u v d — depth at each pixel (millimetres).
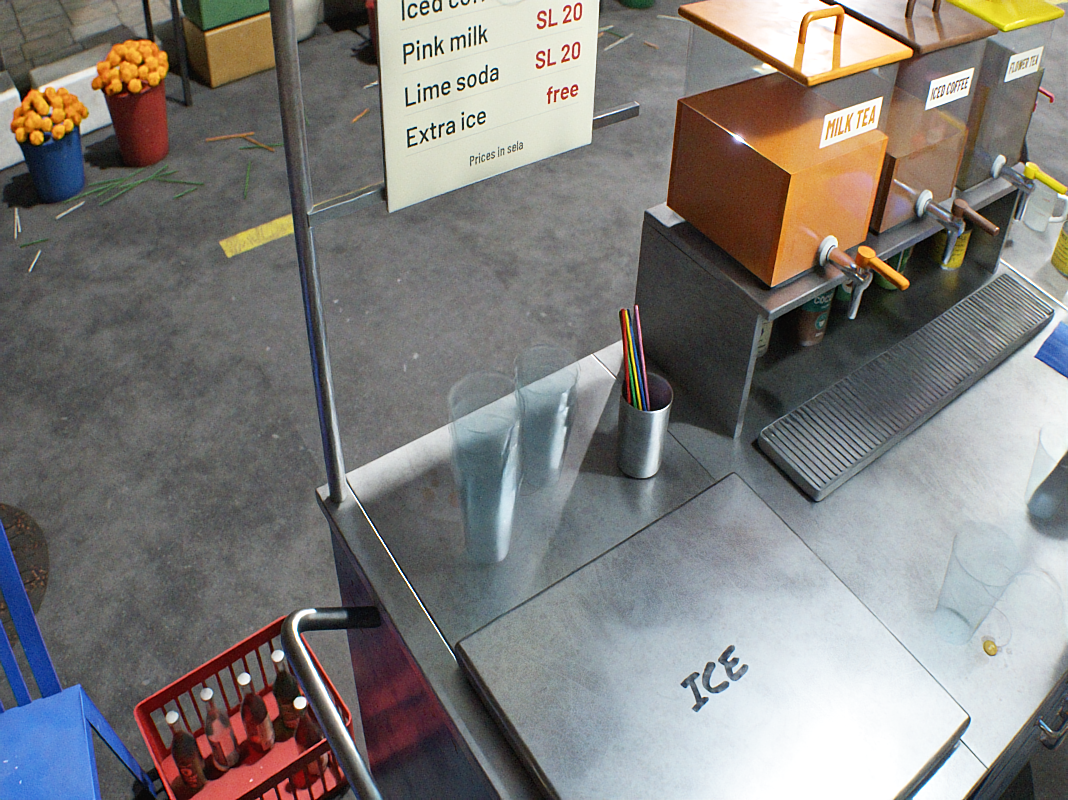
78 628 2142
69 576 2253
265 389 2778
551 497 1229
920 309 1555
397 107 945
